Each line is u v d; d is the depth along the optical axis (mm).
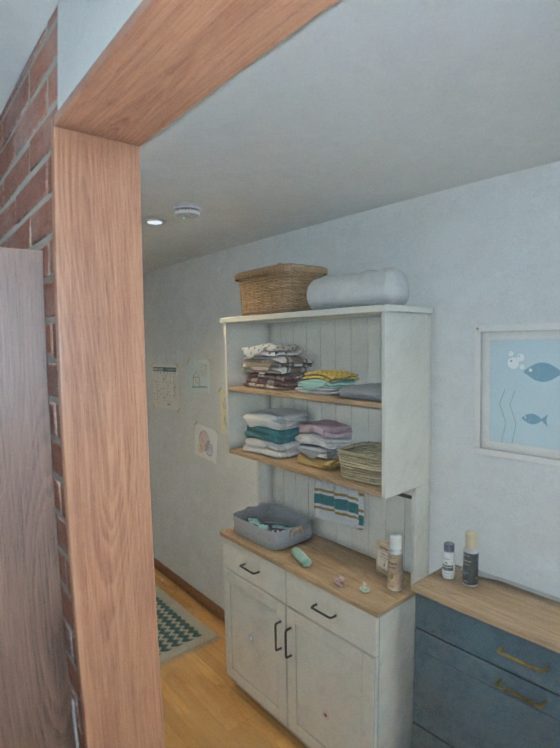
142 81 599
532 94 1052
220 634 2989
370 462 1787
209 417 3137
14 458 754
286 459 2219
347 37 852
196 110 1127
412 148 1378
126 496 819
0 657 745
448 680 1569
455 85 1021
